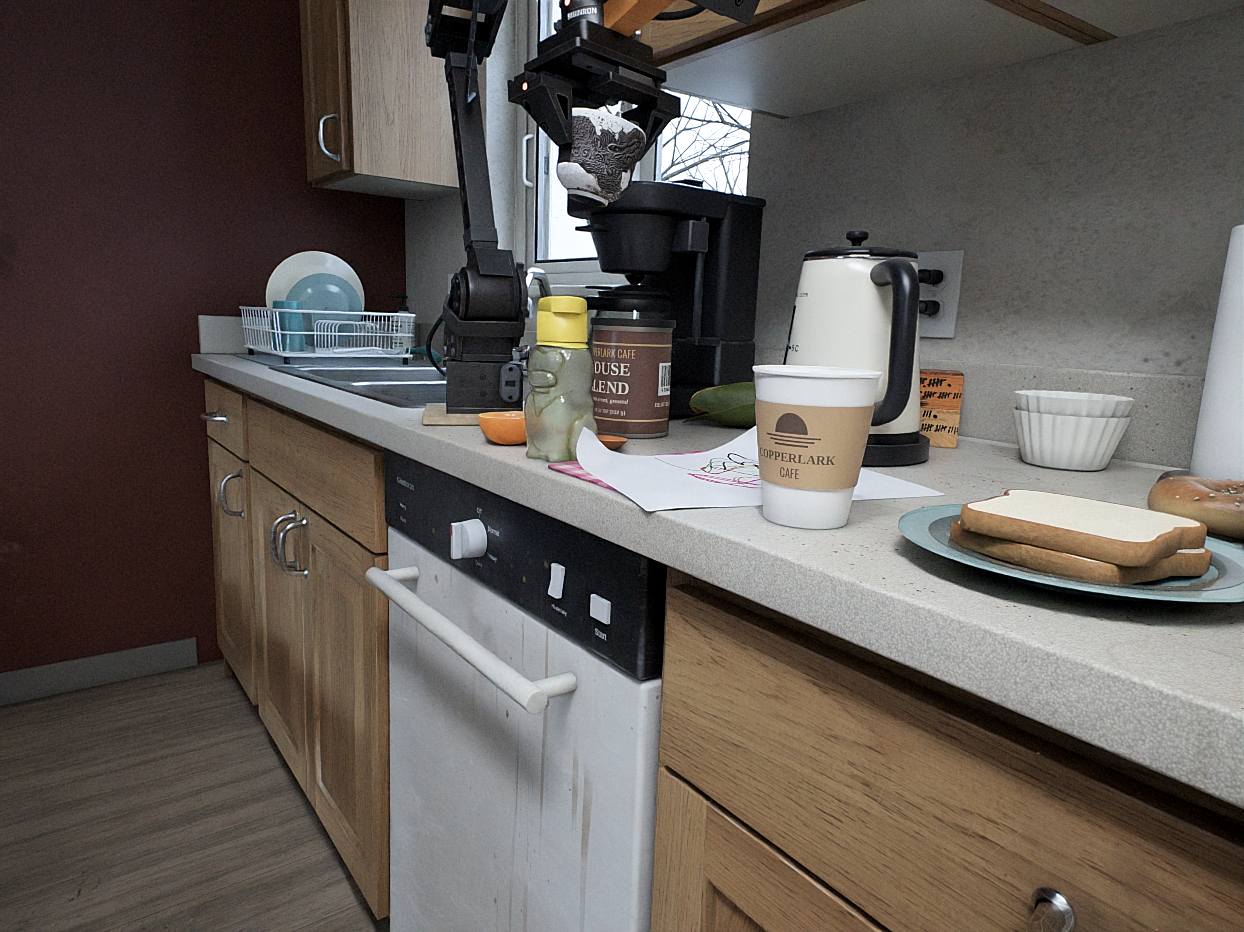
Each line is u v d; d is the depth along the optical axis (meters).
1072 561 0.440
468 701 0.973
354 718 1.324
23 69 1.990
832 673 0.510
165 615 2.354
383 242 2.542
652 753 0.703
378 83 1.991
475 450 0.848
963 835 0.446
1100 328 0.948
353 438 1.289
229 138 2.256
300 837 1.659
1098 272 0.946
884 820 0.487
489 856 0.954
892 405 0.783
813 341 0.856
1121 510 0.509
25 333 2.067
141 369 2.221
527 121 2.109
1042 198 0.990
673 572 0.662
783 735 0.548
